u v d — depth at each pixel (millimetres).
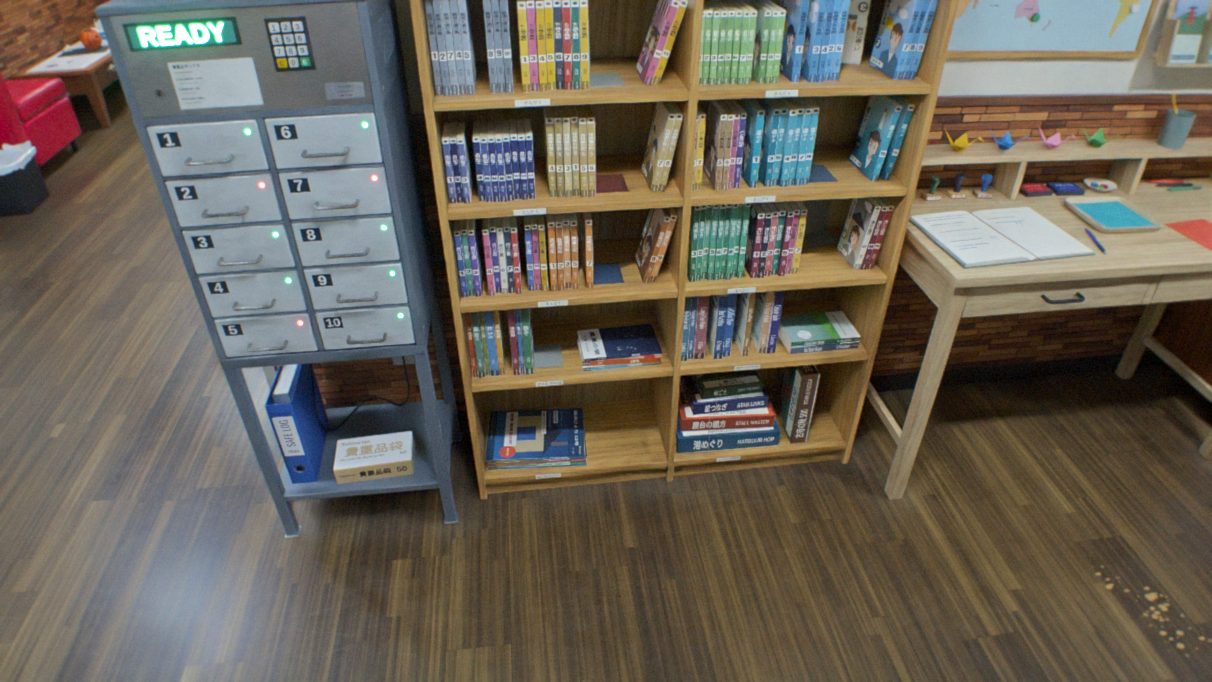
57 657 1678
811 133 1658
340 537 1993
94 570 1886
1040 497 2109
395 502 2098
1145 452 2262
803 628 1770
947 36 1518
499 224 1700
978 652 1710
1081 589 1848
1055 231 1846
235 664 1681
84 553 1931
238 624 1768
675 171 1719
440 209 1593
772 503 2099
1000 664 1683
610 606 1823
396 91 1543
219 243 1488
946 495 2119
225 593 1840
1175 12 1838
